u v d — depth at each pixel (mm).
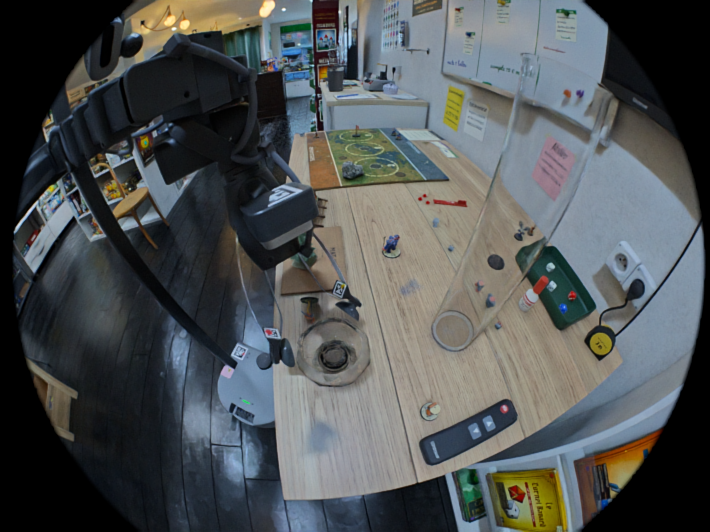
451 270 476
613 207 325
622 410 199
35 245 1222
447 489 667
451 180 738
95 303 1193
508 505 339
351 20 2792
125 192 1430
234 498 603
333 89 1244
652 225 222
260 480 688
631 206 272
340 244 517
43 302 1061
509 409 269
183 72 86
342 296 310
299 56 5152
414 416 293
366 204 627
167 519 405
